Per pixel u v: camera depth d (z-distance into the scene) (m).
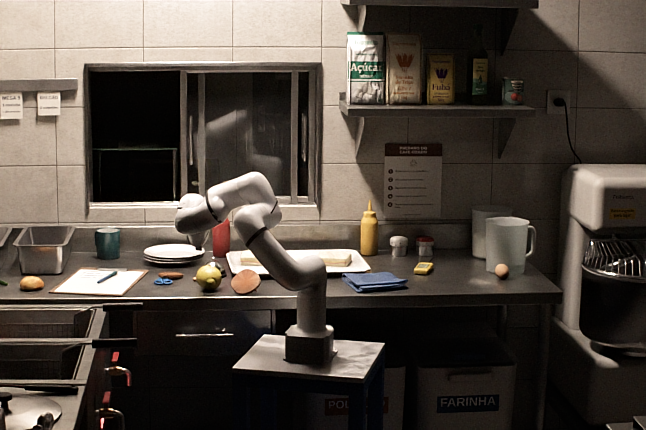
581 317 3.932
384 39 4.164
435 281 3.838
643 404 3.877
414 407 3.918
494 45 4.204
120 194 5.864
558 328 4.241
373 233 4.165
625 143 4.318
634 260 4.100
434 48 4.186
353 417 3.249
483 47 4.202
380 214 4.280
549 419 4.493
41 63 4.065
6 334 3.471
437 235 4.289
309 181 4.298
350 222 4.275
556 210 4.340
